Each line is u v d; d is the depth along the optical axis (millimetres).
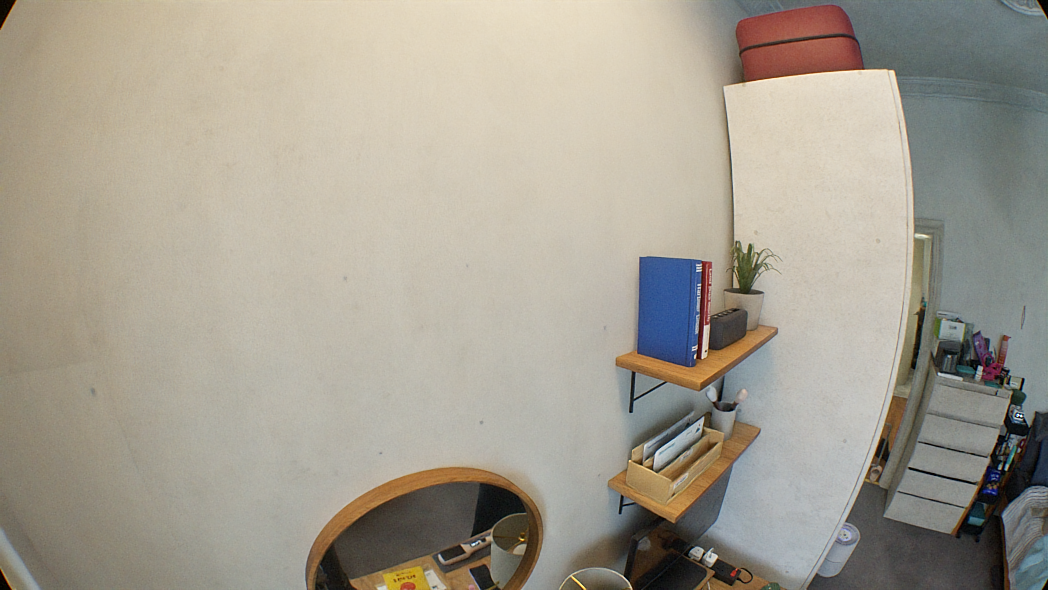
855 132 636
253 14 287
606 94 663
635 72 711
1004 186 773
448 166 498
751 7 1149
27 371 130
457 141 500
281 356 393
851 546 1139
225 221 332
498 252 566
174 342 303
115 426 239
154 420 282
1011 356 822
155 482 273
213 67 277
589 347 711
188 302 312
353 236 434
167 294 293
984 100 713
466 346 552
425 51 445
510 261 580
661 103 775
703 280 682
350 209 427
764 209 918
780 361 930
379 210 450
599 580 722
